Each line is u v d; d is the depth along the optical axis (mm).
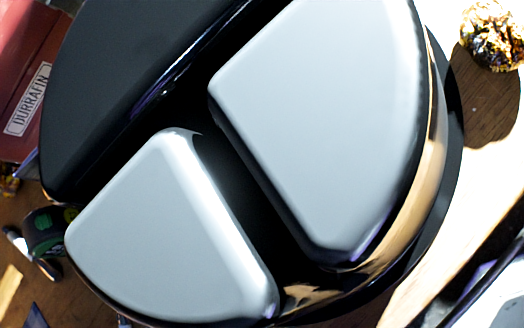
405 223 197
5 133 364
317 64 183
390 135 164
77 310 411
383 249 189
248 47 203
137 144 261
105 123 244
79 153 252
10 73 327
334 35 181
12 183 467
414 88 164
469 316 687
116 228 227
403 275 265
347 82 175
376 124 167
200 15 220
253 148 193
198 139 230
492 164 250
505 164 246
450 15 275
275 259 200
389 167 163
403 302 265
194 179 209
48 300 438
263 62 197
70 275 423
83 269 236
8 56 315
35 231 360
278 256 205
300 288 205
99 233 233
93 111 250
